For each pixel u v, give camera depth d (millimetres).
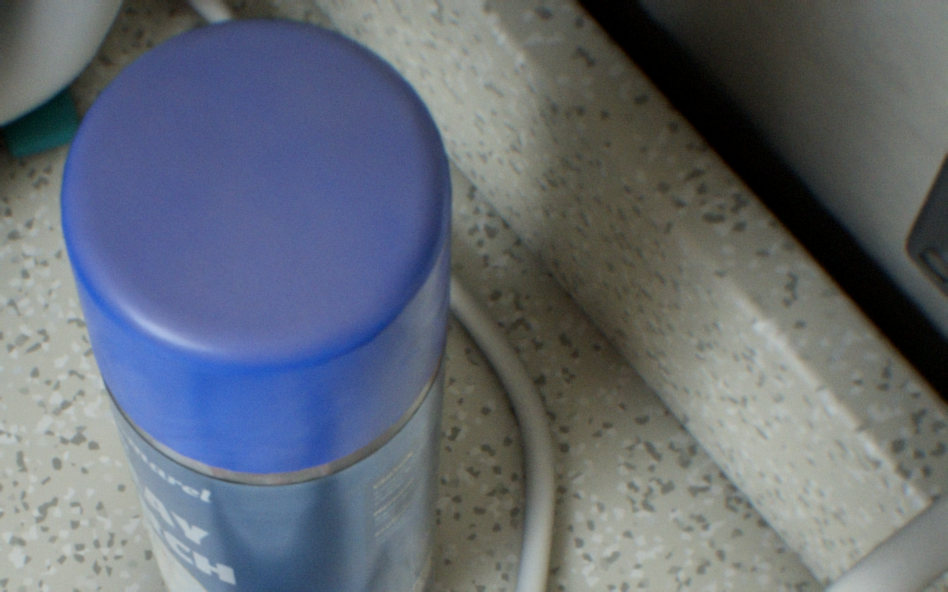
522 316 564
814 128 478
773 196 513
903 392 470
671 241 488
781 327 476
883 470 467
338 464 398
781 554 542
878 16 429
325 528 425
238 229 357
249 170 360
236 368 353
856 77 450
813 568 535
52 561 551
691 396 534
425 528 476
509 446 554
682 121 492
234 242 356
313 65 365
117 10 552
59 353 568
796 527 528
